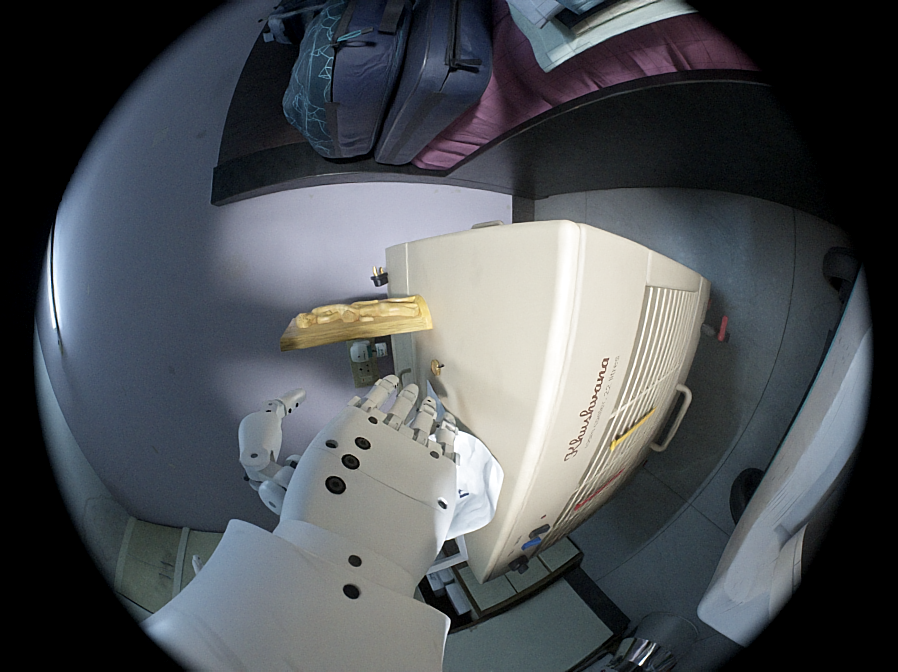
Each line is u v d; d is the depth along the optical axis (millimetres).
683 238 340
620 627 342
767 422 179
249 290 510
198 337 464
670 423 437
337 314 268
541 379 124
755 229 162
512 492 167
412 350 402
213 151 279
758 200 126
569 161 356
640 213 423
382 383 185
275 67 195
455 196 658
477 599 578
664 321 180
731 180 141
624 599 435
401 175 509
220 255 430
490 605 549
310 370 672
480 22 89
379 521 70
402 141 315
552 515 233
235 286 485
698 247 311
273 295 549
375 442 109
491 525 213
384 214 601
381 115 238
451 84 153
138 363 335
